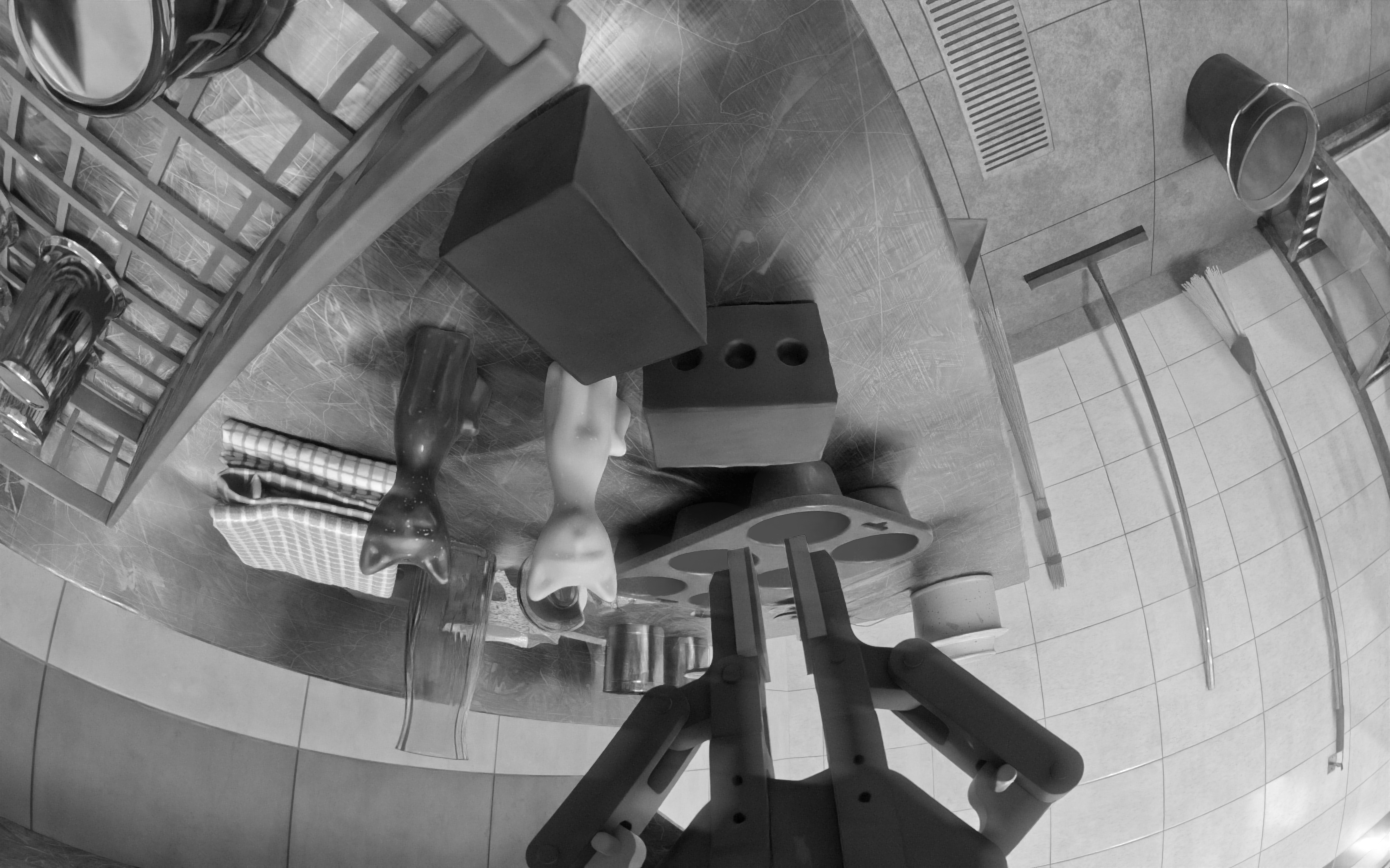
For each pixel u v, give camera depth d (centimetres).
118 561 39.6
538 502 42.8
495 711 69.7
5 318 26.2
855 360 27.5
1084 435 126.2
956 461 36.2
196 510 48.9
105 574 37.9
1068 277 133.7
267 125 17.5
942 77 94.9
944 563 56.4
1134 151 98.3
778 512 32.6
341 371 29.9
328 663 54.5
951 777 103.7
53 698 28.7
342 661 56.0
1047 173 108.5
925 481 38.8
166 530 45.3
